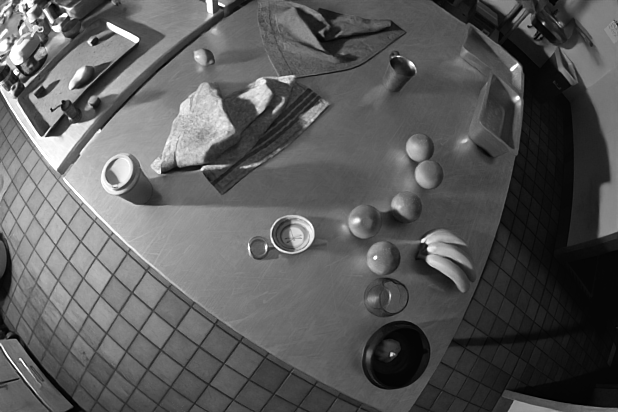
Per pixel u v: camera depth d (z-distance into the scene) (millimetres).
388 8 952
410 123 791
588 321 1693
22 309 1198
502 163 812
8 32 741
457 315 657
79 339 1243
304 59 801
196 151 637
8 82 604
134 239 611
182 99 721
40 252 1329
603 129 1550
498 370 1490
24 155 1463
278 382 1356
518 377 1485
